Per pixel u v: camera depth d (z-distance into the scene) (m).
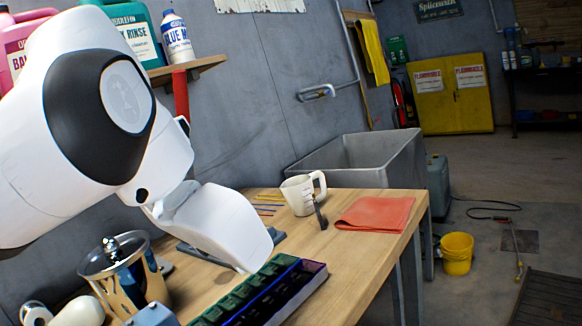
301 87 1.366
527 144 2.780
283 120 1.280
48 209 0.141
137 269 0.439
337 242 0.581
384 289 1.632
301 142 1.371
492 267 1.446
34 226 0.148
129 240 0.507
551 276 1.167
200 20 0.946
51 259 0.633
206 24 0.966
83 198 0.148
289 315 0.429
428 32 3.679
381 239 0.543
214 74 1.010
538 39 2.637
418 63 3.622
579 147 2.262
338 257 0.533
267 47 1.196
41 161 0.119
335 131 1.579
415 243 0.690
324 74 1.503
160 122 0.241
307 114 1.401
